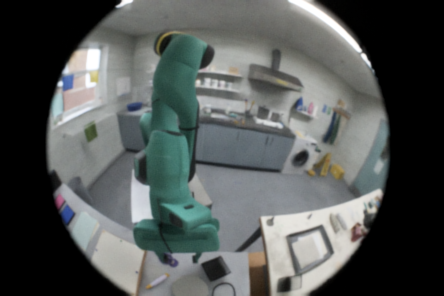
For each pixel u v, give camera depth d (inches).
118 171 68.04
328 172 99.85
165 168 7.74
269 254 15.53
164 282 8.71
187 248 7.95
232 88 83.98
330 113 84.41
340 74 60.66
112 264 7.22
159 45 9.67
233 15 40.86
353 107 75.16
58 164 23.00
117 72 59.00
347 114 80.88
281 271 11.91
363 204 21.13
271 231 20.10
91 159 50.83
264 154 83.21
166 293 7.07
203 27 60.35
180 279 9.55
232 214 57.84
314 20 21.07
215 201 64.28
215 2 29.49
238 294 8.30
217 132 76.97
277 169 92.31
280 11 26.46
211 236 8.55
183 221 6.27
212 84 77.61
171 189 7.80
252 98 86.36
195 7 33.93
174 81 9.00
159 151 7.86
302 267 11.35
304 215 23.08
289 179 86.84
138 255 10.78
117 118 74.08
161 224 8.23
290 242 16.38
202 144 82.40
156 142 8.06
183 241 8.03
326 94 76.57
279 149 80.76
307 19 23.22
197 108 12.42
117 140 78.13
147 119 16.92
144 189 22.36
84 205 13.69
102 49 38.70
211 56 13.17
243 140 78.81
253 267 27.88
